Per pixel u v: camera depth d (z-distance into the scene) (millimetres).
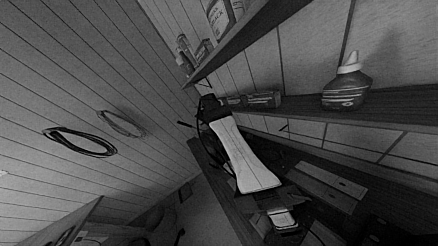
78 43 681
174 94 1069
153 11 687
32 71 634
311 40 258
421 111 147
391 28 179
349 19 202
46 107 704
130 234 1037
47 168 804
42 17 592
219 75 656
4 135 661
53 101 710
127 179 1125
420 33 166
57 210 921
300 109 275
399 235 237
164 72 963
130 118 955
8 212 781
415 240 207
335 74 270
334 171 424
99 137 850
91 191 998
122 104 893
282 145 652
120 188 1121
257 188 134
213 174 649
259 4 161
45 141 752
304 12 236
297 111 272
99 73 769
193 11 455
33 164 762
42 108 697
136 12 757
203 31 495
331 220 313
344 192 358
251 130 846
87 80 752
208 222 1001
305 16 239
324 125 389
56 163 818
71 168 871
